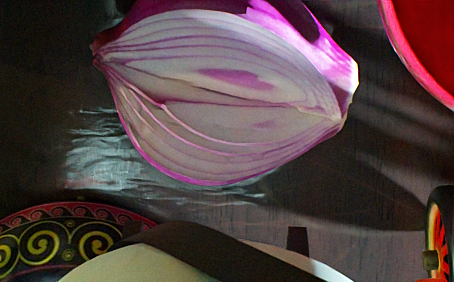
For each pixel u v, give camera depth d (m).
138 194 0.372
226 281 0.167
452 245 0.317
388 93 0.345
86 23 0.344
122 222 0.365
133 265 0.179
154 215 0.375
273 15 0.282
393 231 0.368
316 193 0.364
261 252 0.175
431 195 0.343
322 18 0.335
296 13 0.289
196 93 0.307
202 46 0.292
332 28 0.336
